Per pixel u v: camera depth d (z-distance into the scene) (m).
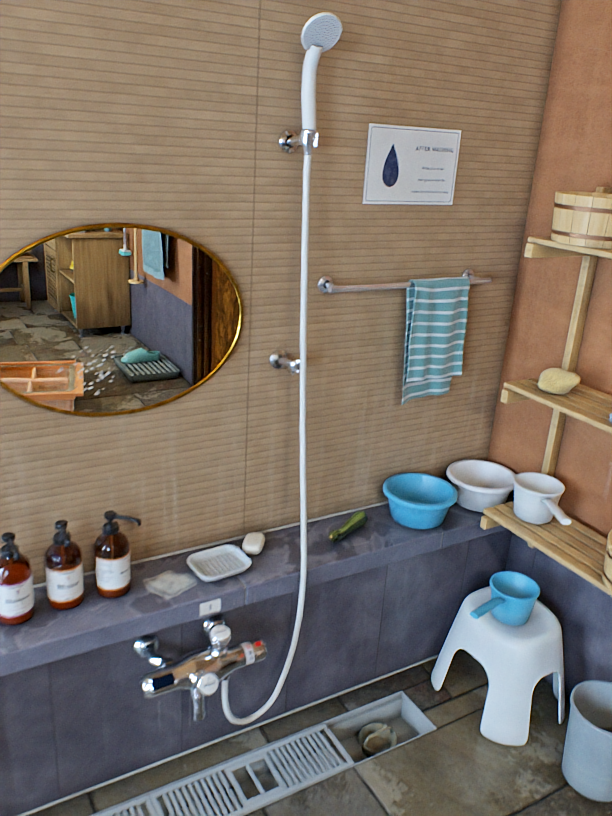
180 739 1.809
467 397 2.130
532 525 1.908
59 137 1.342
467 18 1.696
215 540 1.841
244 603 1.694
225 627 1.585
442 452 2.156
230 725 1.882
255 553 1.794
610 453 1.867
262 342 1.713
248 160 1.542
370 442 1.996
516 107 1.858
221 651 1.579
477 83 1.772
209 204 1.532
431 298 1.830
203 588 1.659
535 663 1.887
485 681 2.146
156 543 1.754
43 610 1.550
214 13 1.406
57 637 1.472
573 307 1.867
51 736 1.608
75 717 1.624
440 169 1.801
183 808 1.686
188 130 1.457
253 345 1.703
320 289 1.739
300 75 1.537
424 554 2.042
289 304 1.715
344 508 2.031
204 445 1.728
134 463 1.650
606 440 1.872
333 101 1.595
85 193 1.399
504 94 1.824
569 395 1.780
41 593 1.605
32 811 1.647
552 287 1.959
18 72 1.274
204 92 1.448
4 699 1.516
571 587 2.039
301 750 1.930
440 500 2.058
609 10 1.706
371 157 1.690
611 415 1.603
